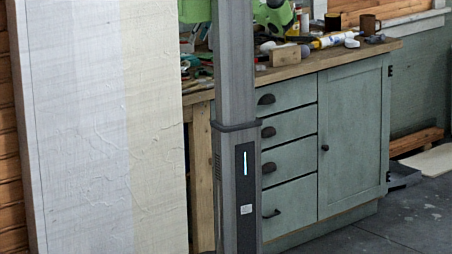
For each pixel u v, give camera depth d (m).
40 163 1.783
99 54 1.808
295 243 4.646
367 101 4.639
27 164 1.777
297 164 4.439
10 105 1.762
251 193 3.562
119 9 1.813
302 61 4.328
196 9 3.431
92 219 1.875
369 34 4.689
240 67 3.436
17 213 1.817
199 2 3.429
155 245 1.978
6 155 1.778
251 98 3.485
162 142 1.934
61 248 1.847
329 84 4.463
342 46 4.548
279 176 4.388
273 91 4.260
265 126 4.275
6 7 1.716
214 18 3.406
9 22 1.718
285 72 4.209
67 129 1.801
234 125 3.480
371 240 4.651
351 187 4.700
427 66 5.795
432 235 4.649
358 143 4.663
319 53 4.446
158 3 1.861
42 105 1.760
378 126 4.724
